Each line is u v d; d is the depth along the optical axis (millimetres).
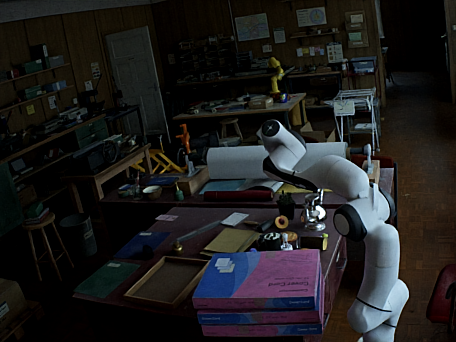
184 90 9269
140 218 3136
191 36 8768
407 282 2893
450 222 3514
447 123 6156
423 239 3367
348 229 1286
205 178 3205
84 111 6528
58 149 5977
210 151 2967
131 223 3189
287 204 2419
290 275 1626
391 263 1276
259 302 1538
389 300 1360
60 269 3993
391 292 1379
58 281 3778
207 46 8597
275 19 7978
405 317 2560
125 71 7637
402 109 7346
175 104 9016
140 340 2015
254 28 8191
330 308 2082
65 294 3548
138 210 3117
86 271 3885
